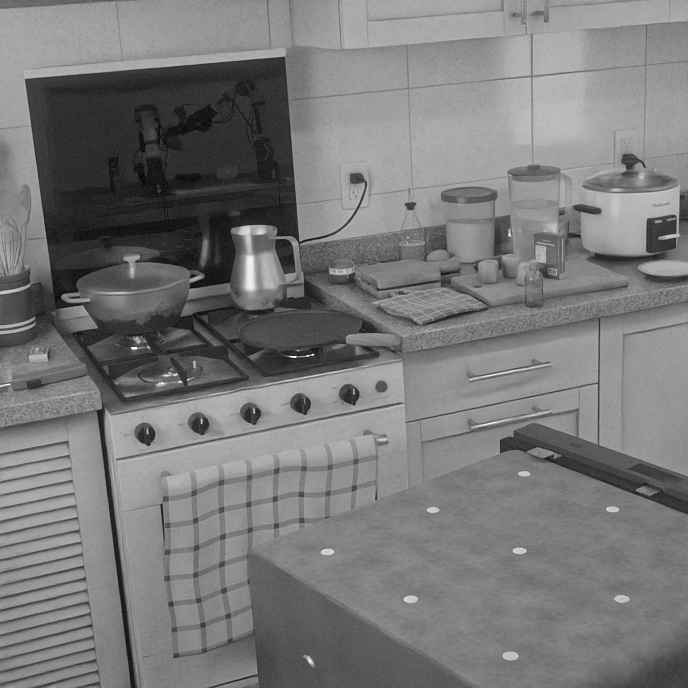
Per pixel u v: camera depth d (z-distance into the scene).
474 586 1.581
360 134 2.996
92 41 2.693
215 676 2.476
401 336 2.477
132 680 2.530
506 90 3.121
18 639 2.365
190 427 2.303
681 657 1.452
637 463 1.895
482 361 2.611
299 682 1.698
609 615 1.494
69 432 2.294
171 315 2.599
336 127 2.967
